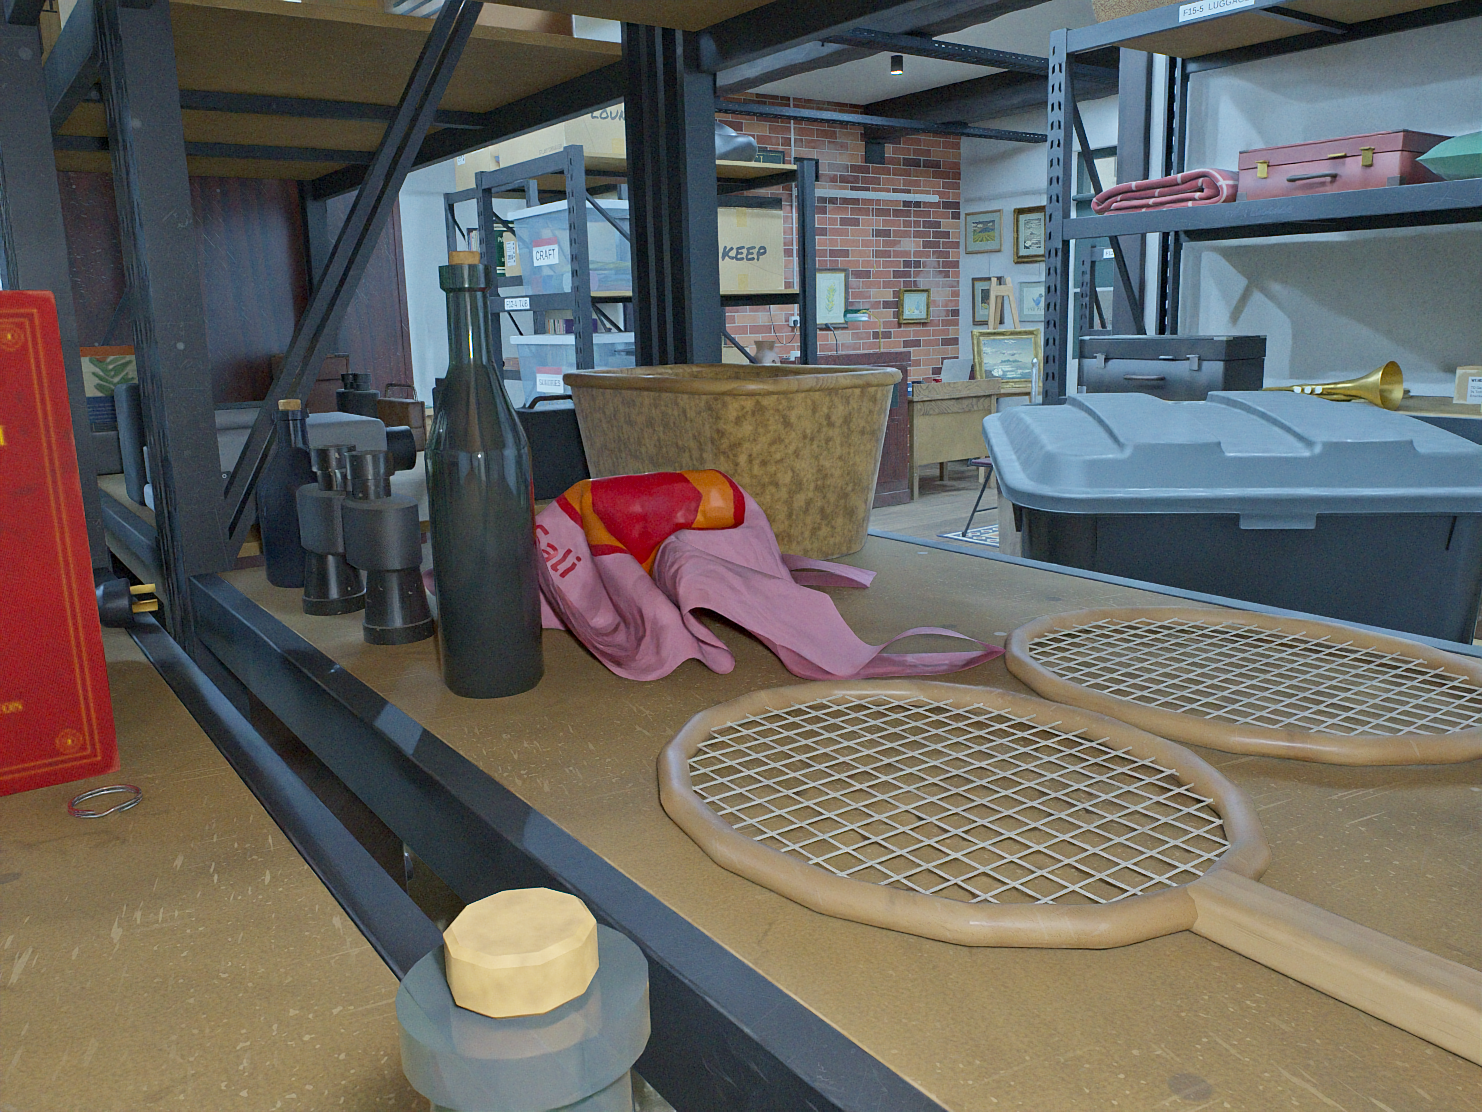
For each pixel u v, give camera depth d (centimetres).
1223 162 348.3
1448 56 294.6
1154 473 149.1
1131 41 322.2
